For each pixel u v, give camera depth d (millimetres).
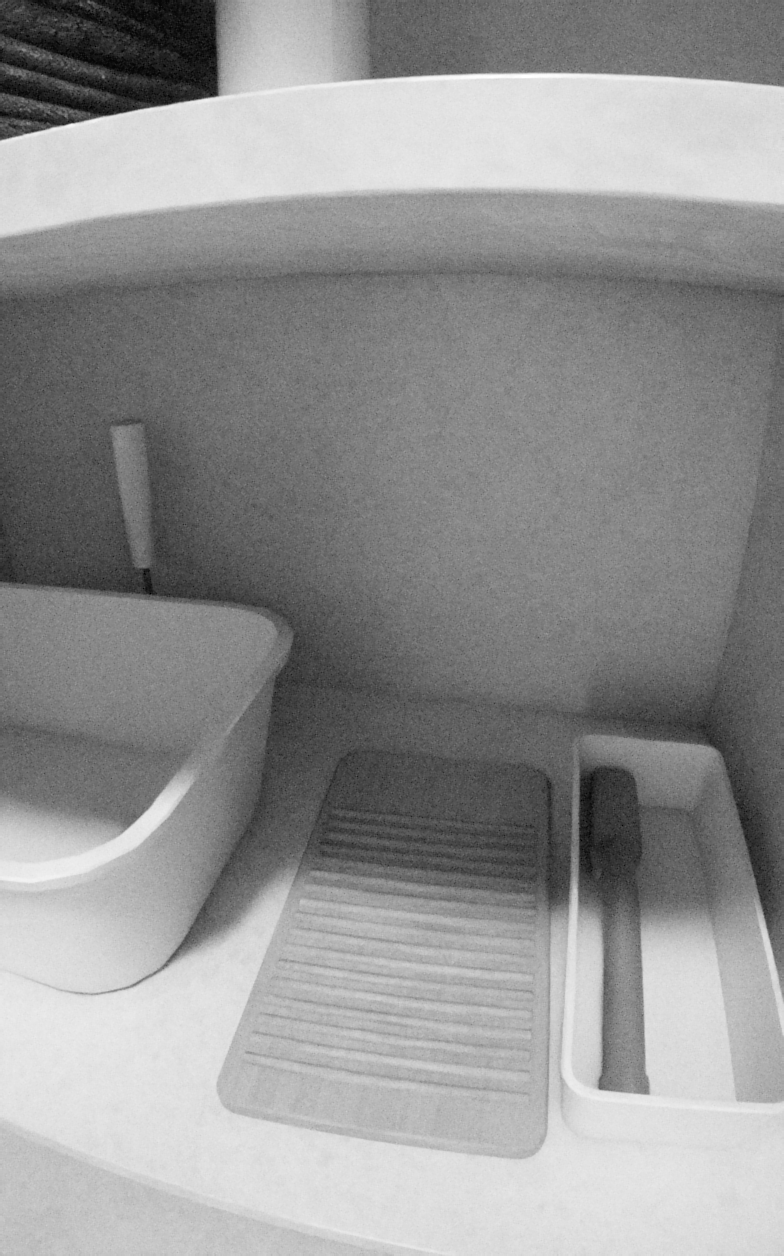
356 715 587
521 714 585
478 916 380
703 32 347
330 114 82
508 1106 277
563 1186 252
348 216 111
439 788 483
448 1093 283
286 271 364
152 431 557
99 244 130
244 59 213
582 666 564
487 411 493
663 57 361
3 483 612
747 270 202
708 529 492
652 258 192
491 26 375
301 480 548
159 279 363
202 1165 261
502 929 371
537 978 340
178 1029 324
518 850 424
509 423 493
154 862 311
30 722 556
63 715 544
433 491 528
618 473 490
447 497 528
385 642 595
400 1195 251
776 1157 251
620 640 547
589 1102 243
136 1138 270
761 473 459
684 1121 244
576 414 479
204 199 91
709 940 364
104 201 93
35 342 543
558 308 450
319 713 590
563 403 478
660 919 381
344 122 82
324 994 334
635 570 519
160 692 515
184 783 312
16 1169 300
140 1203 292
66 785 495
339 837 438
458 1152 266
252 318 498
